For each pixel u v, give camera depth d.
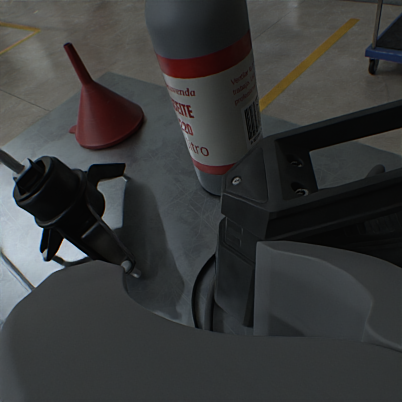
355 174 0.361
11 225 0.423
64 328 0.053
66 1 4.219
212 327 0.280
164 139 0.465
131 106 0.492
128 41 2.958
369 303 0.064
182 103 0.287
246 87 0.283
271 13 2.728
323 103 1.872
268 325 0.114
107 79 0.613
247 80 0.280
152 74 2.477
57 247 0.345
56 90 2.655
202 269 0.322
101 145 0.476
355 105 1.810
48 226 0.313
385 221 0.191
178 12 0.226
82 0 4.086
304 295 0.093
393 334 0.051
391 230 0.187
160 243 0.357
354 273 0.074
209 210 0.371
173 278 0.328
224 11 0.230
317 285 0.087
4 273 0.370
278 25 2.568
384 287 0.067
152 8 0.235
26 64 3.151
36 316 0.059
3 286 0.359
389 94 1.812
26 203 0.294
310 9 2.638
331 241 0.190
